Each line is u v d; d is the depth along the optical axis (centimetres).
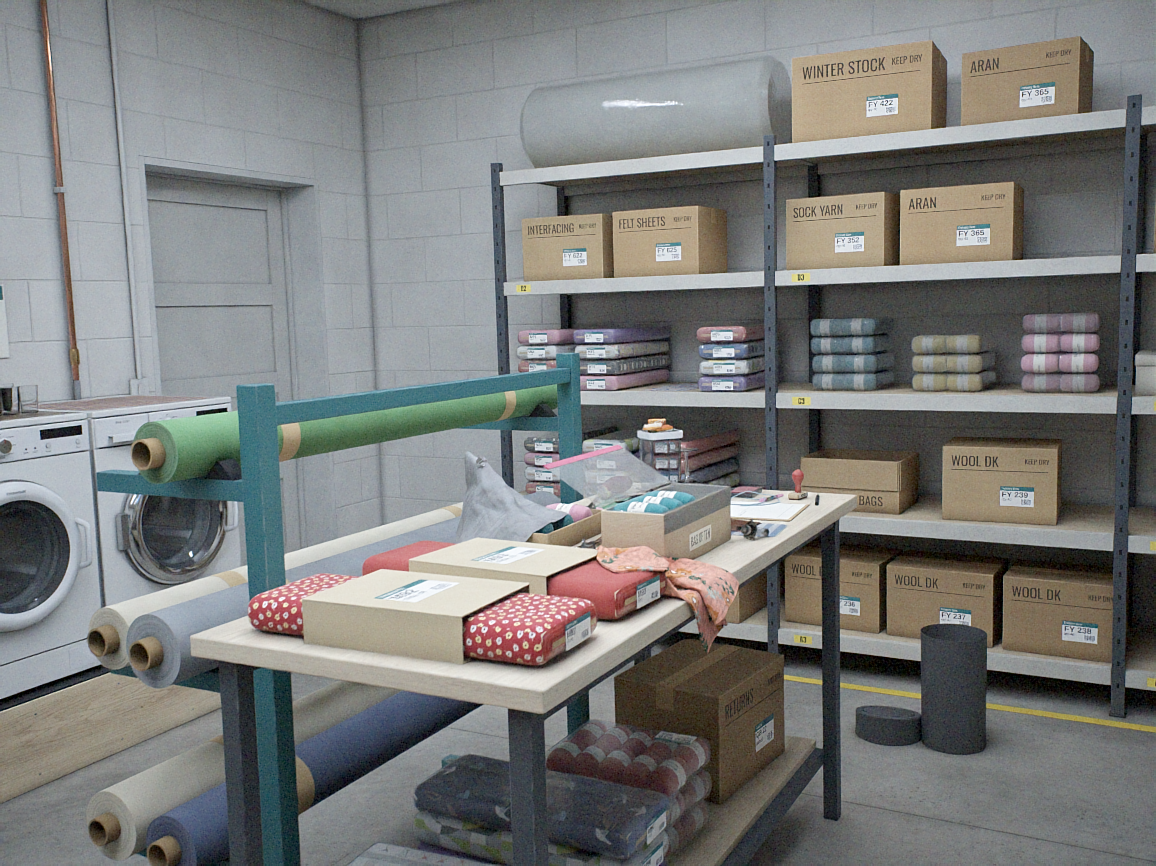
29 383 415.0
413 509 588.9
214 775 236.7
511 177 469.0
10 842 312.9
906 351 460.1
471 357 561.1
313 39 542.7
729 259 491.5
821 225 420.3
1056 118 370.0
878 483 422.4
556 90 474.2
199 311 513.1
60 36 423.0
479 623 167.3
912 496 437.5
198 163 482.5
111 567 374.4
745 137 436.2
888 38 450.1
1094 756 349.4
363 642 175.0
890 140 395.3
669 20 492.5
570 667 164.4
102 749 368.5
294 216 553.4
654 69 498.2
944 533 401.5
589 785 224.8
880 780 335.0
